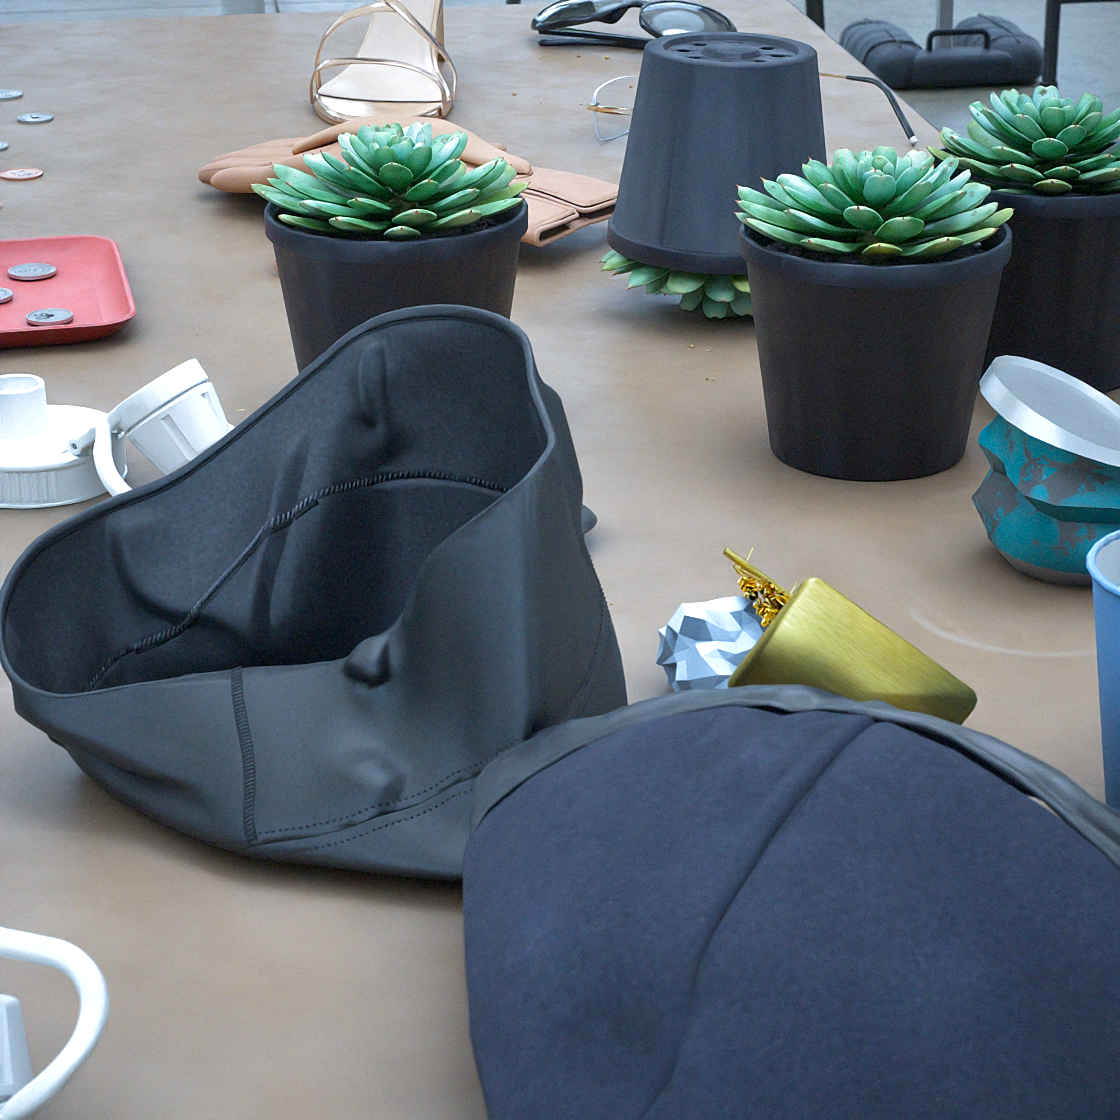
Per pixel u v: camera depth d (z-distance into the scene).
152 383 1.059
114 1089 0.714
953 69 4.818
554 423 0.849
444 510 0.904
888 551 1.041
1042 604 0.995
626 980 0.647
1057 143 1.159
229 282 1.364
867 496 1.093
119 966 0.769
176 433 1.063
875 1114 0.622
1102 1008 0.642
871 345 1.078
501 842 0.713
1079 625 0.977
